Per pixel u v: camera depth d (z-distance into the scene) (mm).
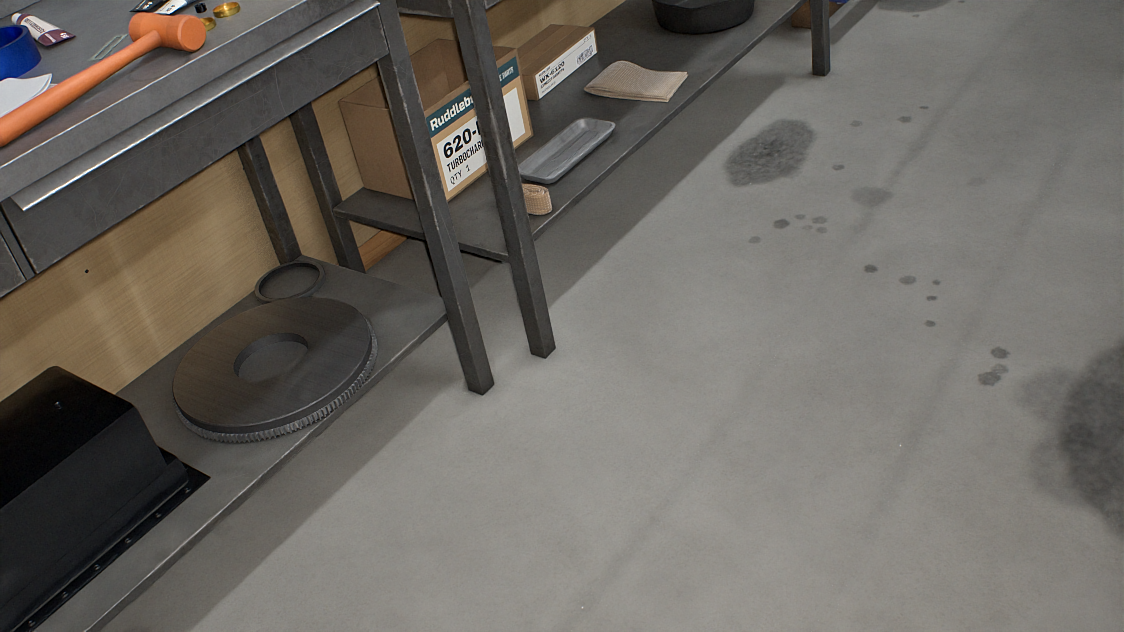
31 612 1583
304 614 1768
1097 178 2413
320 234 2464
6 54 1446
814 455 1869
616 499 1864
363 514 1937
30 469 1560
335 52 1625
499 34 2808
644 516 1821
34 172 1250
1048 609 1537
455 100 2246
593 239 2556
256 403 1864
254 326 2062
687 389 2066
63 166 1304
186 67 1385
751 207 2555
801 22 3348
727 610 1636
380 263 2630
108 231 2016
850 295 2217
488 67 1847
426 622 1714
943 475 1780
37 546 1564
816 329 2146
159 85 1359
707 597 1663
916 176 2546
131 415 1650
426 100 2516
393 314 2084
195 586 1859
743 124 2901
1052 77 2835
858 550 1686
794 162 2692
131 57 1382
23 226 1286
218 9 1539
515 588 1741
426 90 2508
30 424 1652
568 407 2081
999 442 1818
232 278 2287
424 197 1888
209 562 1901
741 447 1915
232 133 1507
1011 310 2092
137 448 1672
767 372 2067
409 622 1720
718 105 3017
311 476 2043
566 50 2707
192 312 2222
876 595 1611
